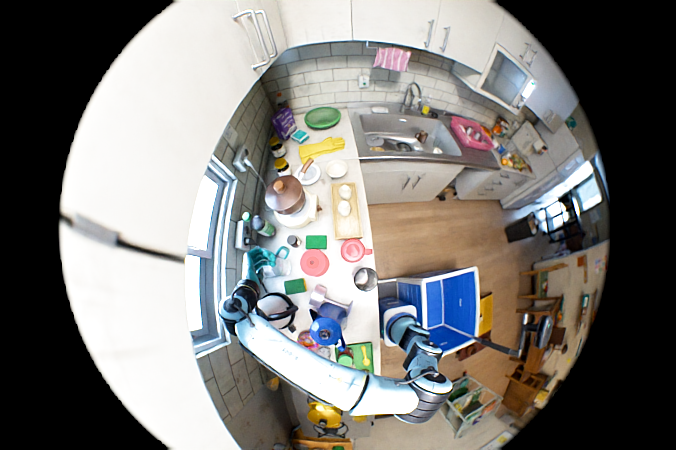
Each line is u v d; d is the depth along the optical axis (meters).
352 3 0.162
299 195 0.574
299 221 0.681
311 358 0.204
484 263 1.346
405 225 1.577
